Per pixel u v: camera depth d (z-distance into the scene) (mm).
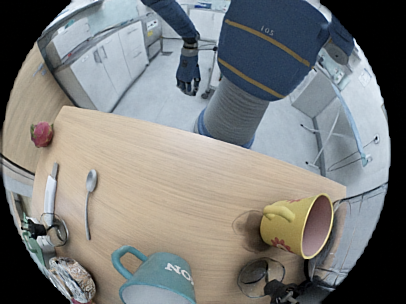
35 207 104
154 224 164
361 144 415
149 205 174
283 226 114
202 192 187
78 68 521
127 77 1249
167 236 159
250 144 1048
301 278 106
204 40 2166
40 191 132
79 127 210
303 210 96
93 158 189
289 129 1404
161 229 162
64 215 135
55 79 515
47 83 393
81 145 196
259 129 1342
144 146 206
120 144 204
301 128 1449
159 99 1387
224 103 717
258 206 183
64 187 158
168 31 1958
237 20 287
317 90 1073
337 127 944
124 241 146
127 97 1385
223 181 195
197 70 541
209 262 146
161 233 160
